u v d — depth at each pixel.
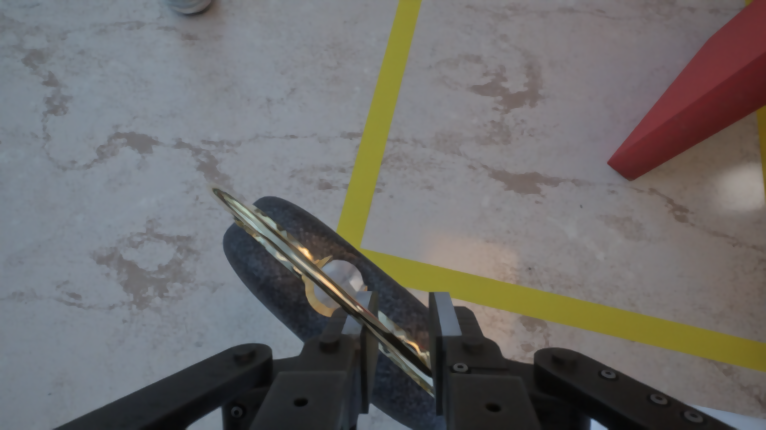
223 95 0.463
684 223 0.443
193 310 0.387
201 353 0.375
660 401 0.066
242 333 0.383
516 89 0.488
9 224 0.403
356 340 0.098
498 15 0.523
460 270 0.413
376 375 0.164
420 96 0.477
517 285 0.411
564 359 0.079
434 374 0.104
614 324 0.404
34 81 0.456
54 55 0.468
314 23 0.503
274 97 0.466
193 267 0.400
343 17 0.508
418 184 0.441
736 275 0.428
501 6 0.528
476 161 0.454
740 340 0.406
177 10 0.481
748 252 0.437
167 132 0.445
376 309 0.128
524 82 0.492
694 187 0.458
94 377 0.364
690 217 0.446
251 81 0.471
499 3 0.530
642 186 0.455
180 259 0.402
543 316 0.403
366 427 0.363
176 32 0.488
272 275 0.181
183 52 0.479
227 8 0.503
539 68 0.500
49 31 0.478
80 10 0.490
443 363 0.094
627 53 0.515
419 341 0.168
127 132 0.442
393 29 0.506
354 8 0.514
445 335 0.096
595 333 0.400
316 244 0.187
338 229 0.420
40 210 0.410
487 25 0.517
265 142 0.447
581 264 0.422
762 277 0.428
